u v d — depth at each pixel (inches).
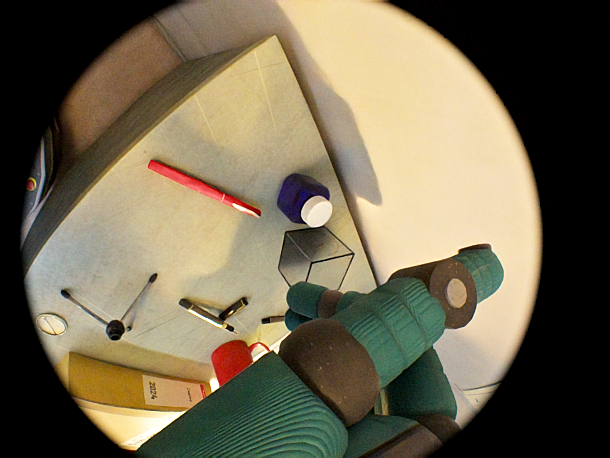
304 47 8.04
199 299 13.57
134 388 13.59
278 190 11.56
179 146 8.33
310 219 10.38
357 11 4.96
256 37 10.28
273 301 17.30
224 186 10.13
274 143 10.00
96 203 8.02
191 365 17.53
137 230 9.43
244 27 10.37
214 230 11.23
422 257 12.25
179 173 8.61
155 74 30.72
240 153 9.58
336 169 14.34
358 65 6.58
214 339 16.76
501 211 5.62
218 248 11.99
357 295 3.37
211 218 10.77
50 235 7.80
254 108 8.74
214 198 9.84
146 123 10.33
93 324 11.03
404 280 2.08
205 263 12.19
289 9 6.88
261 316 17.77
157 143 7.91
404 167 8.39
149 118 10.84
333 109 9.73
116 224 8.85
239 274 13.88
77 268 9.01
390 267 18.77
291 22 7.42
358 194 14.11
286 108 9.30
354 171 12.37
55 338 10.26
